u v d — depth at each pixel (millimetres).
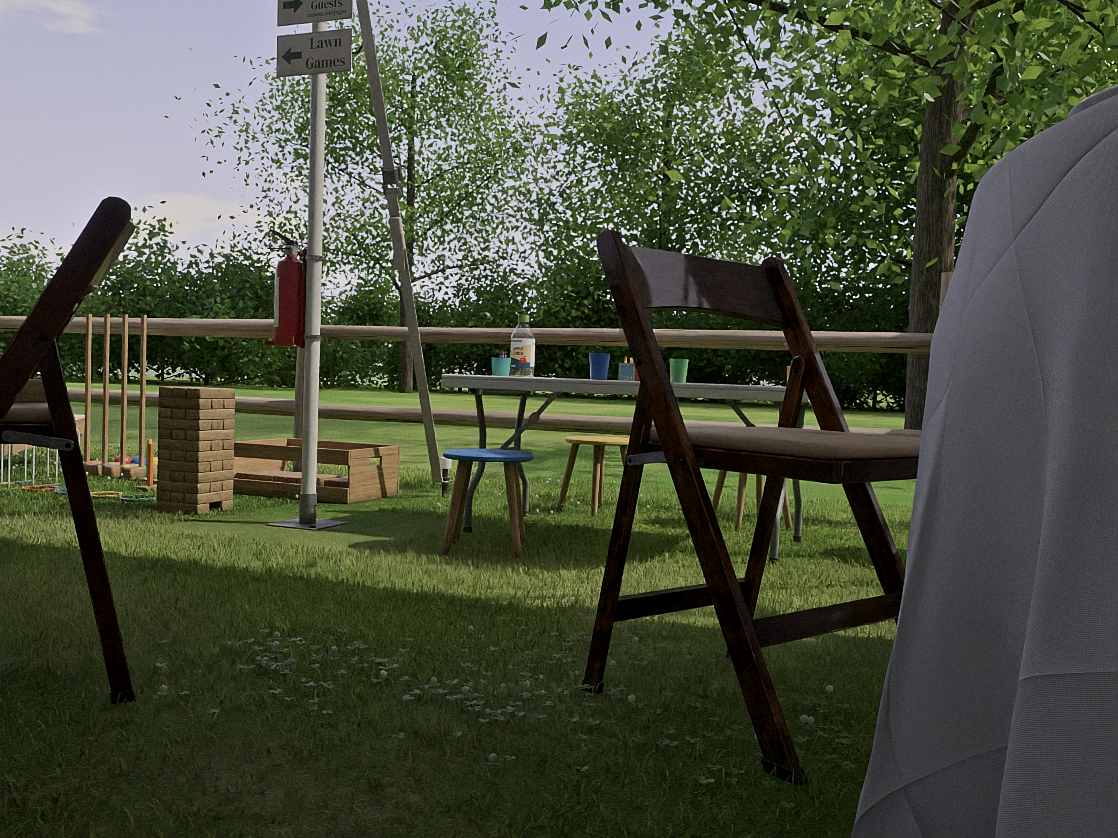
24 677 1696
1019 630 900
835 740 1481
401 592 2372
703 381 31144
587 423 4525
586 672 1724
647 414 1611
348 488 4021
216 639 1969
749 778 1371
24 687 1645
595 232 30038
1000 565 910
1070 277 771
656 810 1257
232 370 29940
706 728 1562
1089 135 753
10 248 28323
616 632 2067
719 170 30841
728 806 1268
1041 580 747
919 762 981
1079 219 761
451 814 1223
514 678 1783
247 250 27179
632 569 2858
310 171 3391
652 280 1705
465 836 1167
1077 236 762
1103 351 715
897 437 1576
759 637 1435
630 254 1689
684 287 1765
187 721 1512
